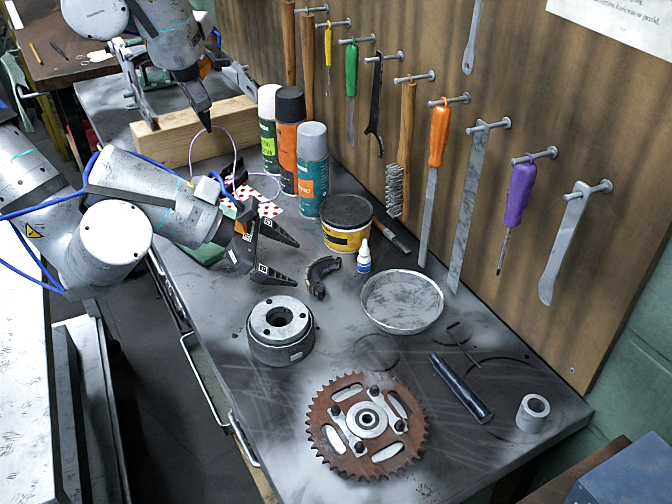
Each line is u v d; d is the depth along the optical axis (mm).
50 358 986
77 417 1470
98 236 795
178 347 2000
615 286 711
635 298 698
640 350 734
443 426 822
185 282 1041
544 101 712
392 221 1170
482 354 918
